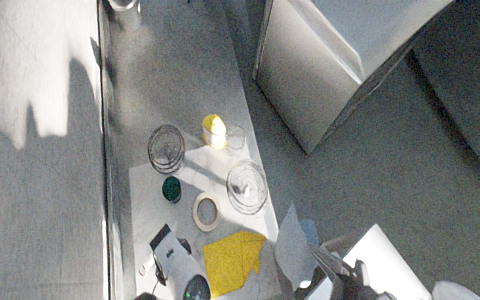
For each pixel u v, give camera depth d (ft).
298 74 5.736
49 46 2.782
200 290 2.266
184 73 4.654
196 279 2.285
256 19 8.501
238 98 4.472
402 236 6.348
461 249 6.304
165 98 4.498
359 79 4.481
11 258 1.834
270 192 6.706
